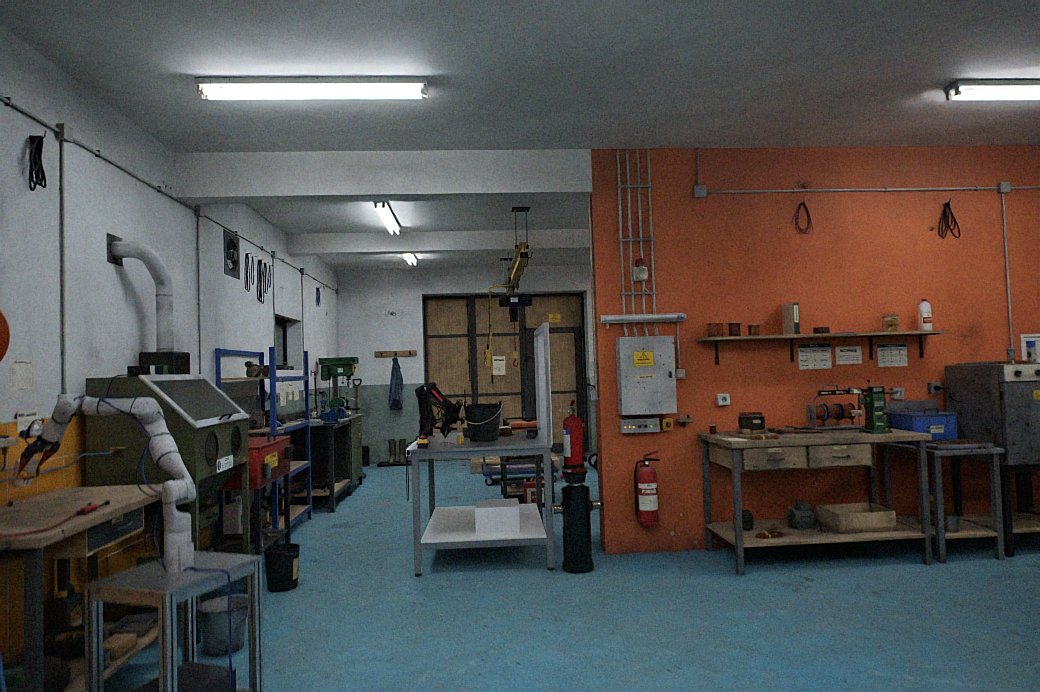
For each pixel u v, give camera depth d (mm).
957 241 5267
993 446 4568
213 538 5353
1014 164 5326
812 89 4105
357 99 4033
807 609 3751
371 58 3516
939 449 4540
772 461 4415
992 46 3610
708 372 5087
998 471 4558
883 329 5064
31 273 3234
